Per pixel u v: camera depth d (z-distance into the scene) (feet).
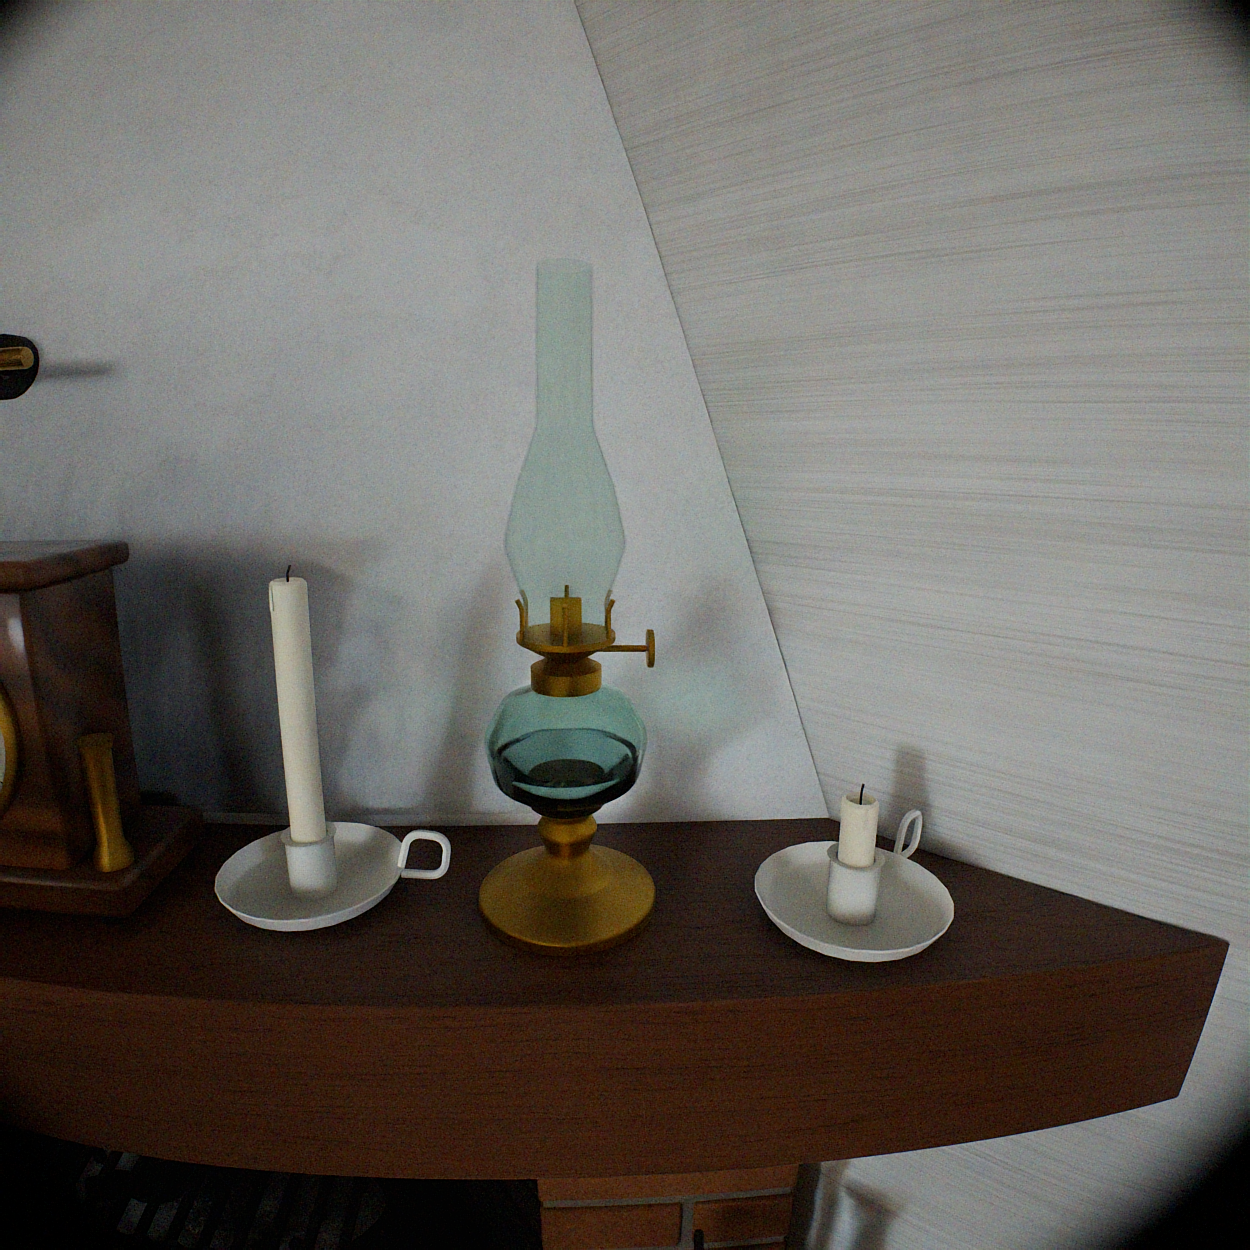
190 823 1.673
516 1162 1.322
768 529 1.998
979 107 1.502
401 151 2.122
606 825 1.921
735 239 1.958
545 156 2.144
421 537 1.993
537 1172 1.329
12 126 2.071
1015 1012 1.328
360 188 2.101
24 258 2.022
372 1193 3.050
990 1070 1.350
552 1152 1.322
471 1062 1.276
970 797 1.712
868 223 1.711
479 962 1.380
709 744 1.971
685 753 1.965
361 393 2.029
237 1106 1.272
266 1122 1.281
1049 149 1.424
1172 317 1.325
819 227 1.795
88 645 1.507
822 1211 2.119
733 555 2.034
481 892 1.565
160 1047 1.242
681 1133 1.329
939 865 1.716
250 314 2.039
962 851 1.736
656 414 2.069
